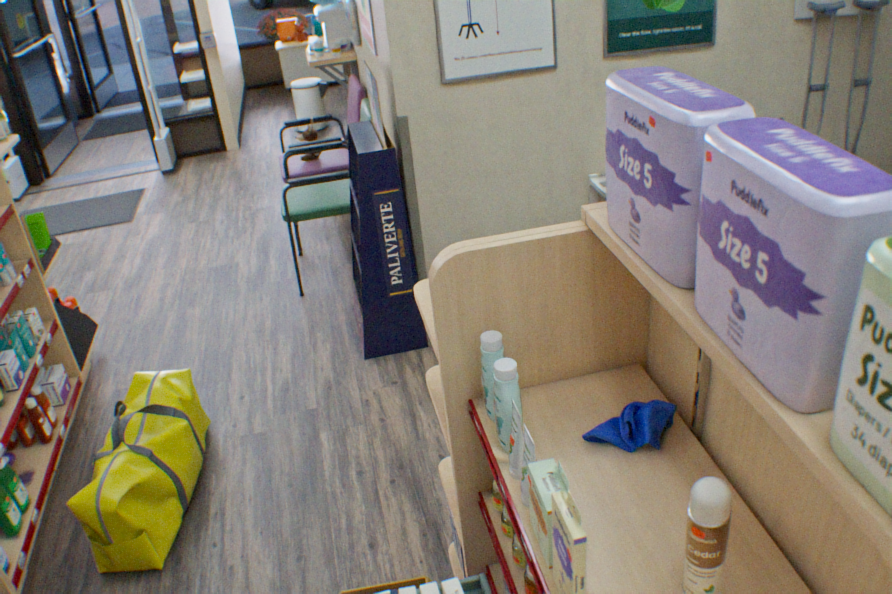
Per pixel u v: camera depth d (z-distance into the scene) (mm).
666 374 1467
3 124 2914
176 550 2469
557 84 3124
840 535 962
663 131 1023
